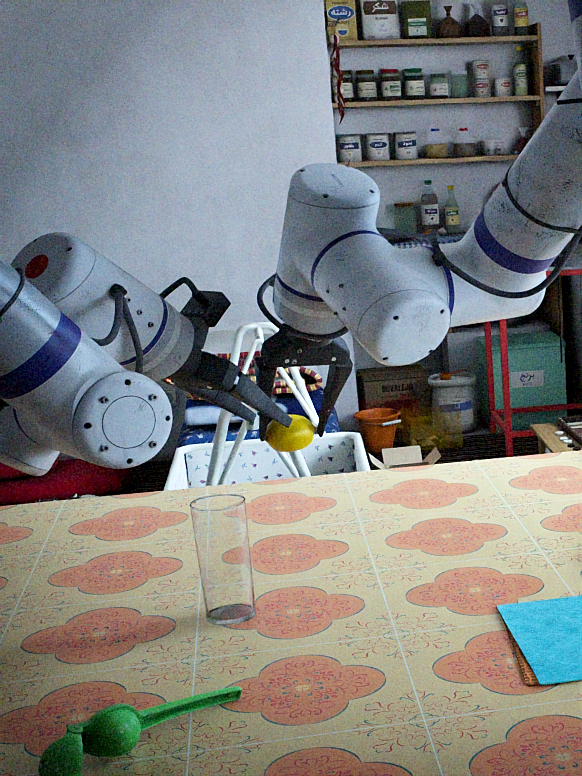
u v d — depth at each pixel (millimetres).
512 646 1457
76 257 1265
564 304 6116
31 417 1161
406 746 1233
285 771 1194
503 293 1368
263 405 1537
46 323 1122
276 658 1450
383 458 4911
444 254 1387
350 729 1272
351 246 1358
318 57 5176
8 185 5081
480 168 6063
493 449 5470
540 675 1368
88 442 1156
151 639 1519
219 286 5346
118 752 1210
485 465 2228
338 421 5113
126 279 1328
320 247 1373
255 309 5401
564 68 5819
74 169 5112
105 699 1362
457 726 1269
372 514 1973
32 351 1113
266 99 5181
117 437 1173
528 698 1325
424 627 1522
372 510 1994
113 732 1202
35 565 1800
